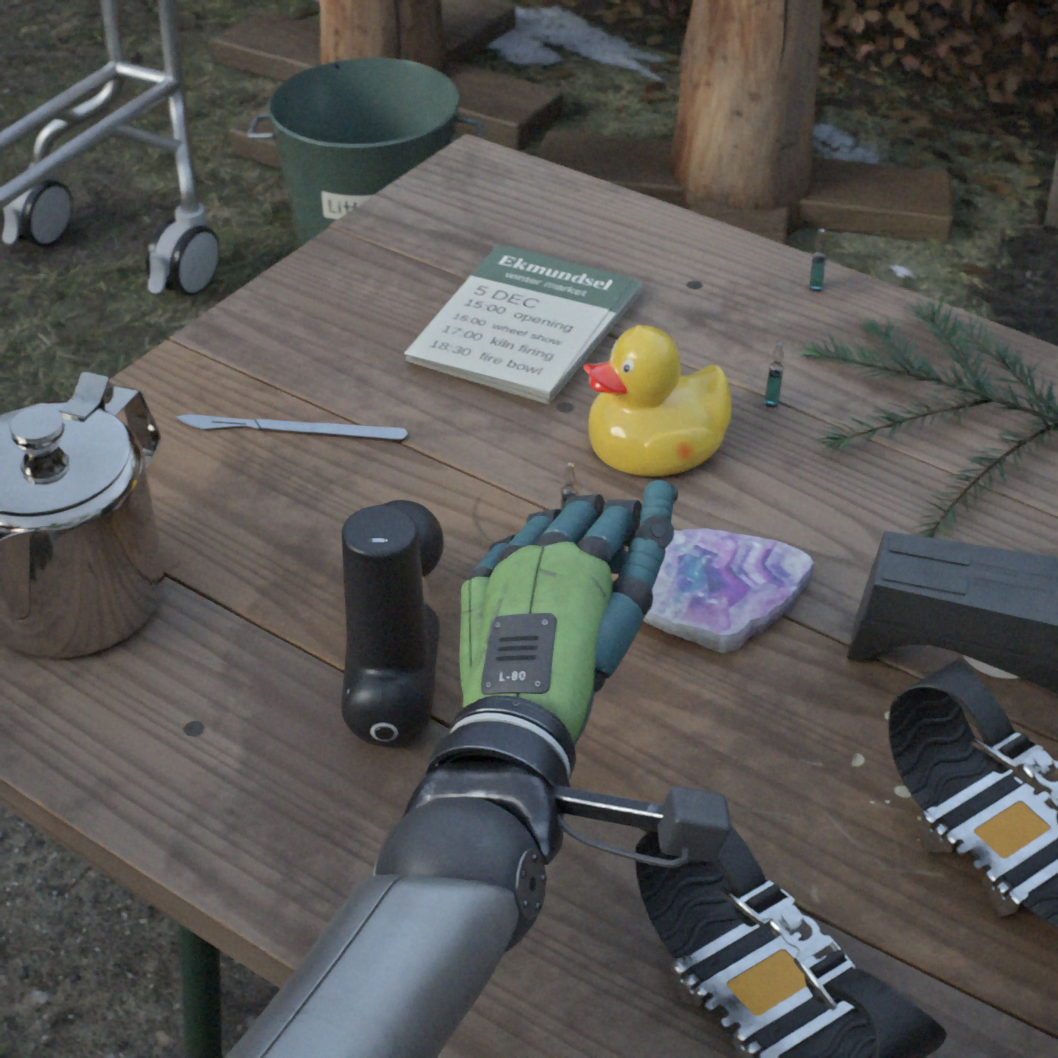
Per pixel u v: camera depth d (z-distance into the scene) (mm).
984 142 3000
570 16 3334
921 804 889
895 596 947
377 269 1294
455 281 1282
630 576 868
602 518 885
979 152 2972
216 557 1060
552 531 876
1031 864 856
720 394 1112
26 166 2932
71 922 1775
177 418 1159
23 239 2741
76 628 975
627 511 894
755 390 1185
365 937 684
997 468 1098
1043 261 2714
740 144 2656
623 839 901
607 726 960
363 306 1258
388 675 922
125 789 924
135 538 972
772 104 2611
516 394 1180
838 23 3192
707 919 835
